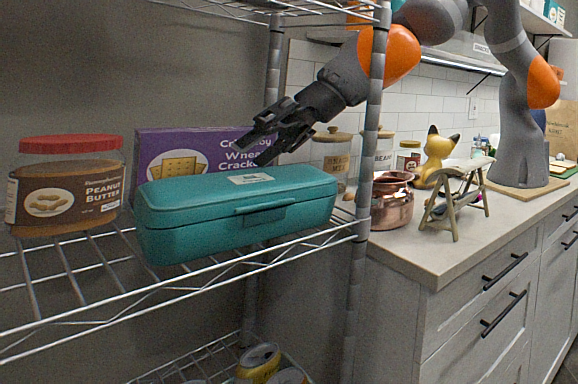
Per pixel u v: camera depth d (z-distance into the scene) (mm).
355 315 578
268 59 764
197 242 402
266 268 447
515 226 773
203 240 406
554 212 1061
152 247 377
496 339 808
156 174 538
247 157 640
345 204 798
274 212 464
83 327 585
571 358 1453
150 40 622
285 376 543
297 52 842
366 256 638
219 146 603
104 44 575
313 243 733
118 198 474
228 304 773
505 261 809
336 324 677
